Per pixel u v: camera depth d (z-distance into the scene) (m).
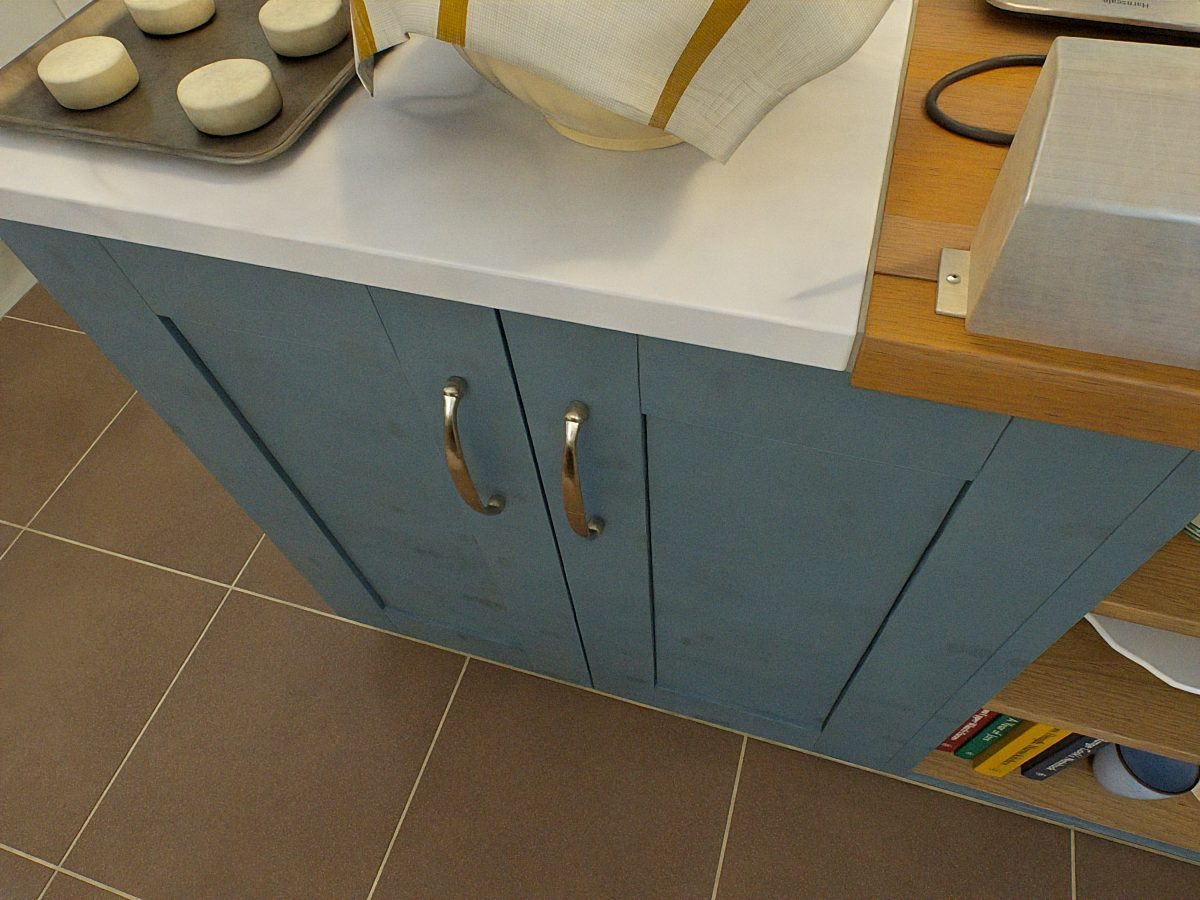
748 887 1.040
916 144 0.446
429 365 0.545
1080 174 0.296
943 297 0.373
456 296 0.432
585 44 0.321
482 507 0.631
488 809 1.114
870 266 0.394
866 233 0.406
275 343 0.597
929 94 0.465
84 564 1.384
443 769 1.149
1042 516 0.481
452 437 0.556
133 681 1.255
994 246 0.336
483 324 0.490
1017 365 0.355
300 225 0.437
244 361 0.634
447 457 0.572
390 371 0.581
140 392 0.732
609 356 0.479
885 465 0.498
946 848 1.053
